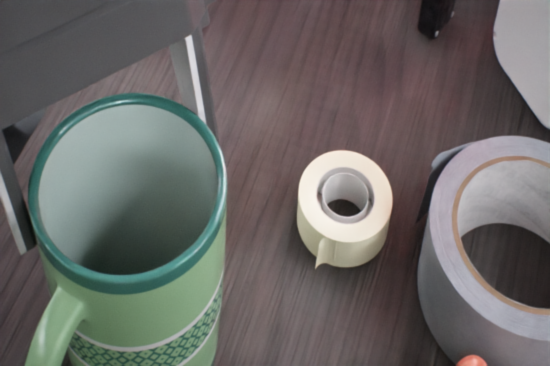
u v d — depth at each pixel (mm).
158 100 434
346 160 540
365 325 502
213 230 395
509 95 602
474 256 531
